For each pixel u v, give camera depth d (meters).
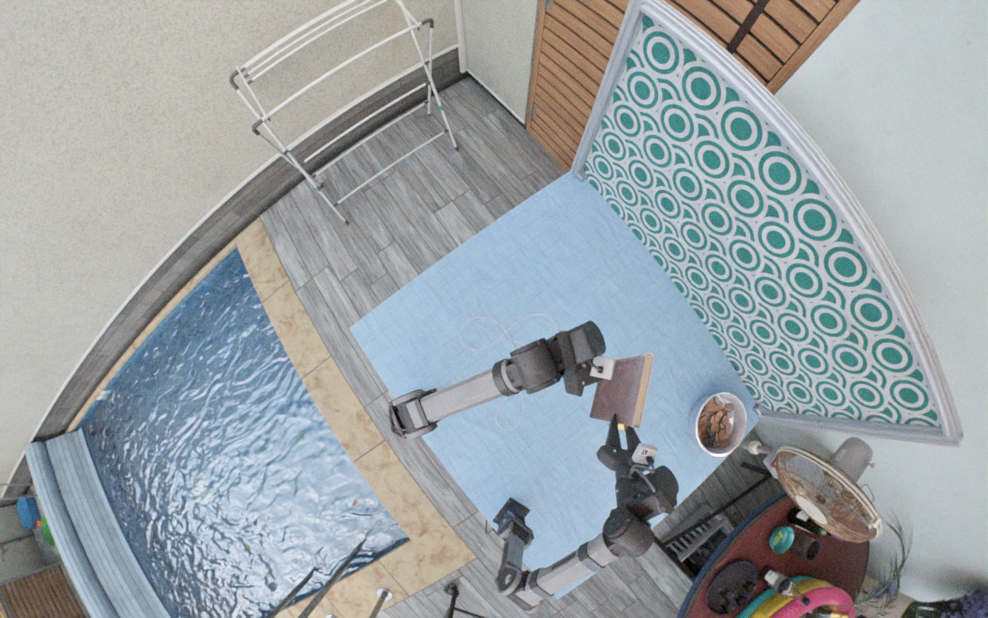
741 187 0.617
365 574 1.706
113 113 0.867
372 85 1.843
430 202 2.124
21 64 0.410
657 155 0.784
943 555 0.621
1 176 0.565
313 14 1.208
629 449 0.647
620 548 0.454
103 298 1.464
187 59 0.965
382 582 1.698
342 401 1.905
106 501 1.777
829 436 1.212
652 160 0.812
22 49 0.382
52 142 0.703
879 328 0.455
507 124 2.233
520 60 1.652
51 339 1.247
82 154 0.859
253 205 2.010
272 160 1.802
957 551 0.547
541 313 1.069
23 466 1.466
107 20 0.583
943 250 0.470
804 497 0.771
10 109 0.465
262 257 2.071
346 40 1.455
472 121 2.240
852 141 0.586
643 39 0.569
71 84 0.630
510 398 1.023
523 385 0.488
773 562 1.037
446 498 1.805
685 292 1.055
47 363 1.298
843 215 0.412
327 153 2.119
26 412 1.282
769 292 0.712
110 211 1.170
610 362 0.553
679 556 1.508
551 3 1.186
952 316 0.498
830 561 1.012
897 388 0.454
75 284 1.223
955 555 0.556
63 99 0.639
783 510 1.082
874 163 0.559
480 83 2.266
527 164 2.172
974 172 0.321
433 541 1.755
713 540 1.709
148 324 1.989
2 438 1.128
